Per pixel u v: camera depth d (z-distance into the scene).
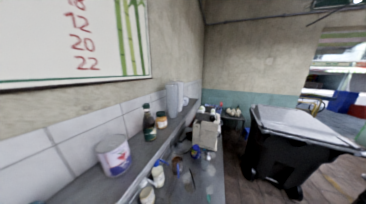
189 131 1.173
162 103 0.693
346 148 0.631
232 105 2.410
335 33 2.068
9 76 0.137
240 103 2.322
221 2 1.869
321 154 0.776
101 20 0.260
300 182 0.936
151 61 0.530
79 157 0.251
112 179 0.249
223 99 2.454
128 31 0.352
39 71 0.168
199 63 1.918
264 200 1.025
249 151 1.355
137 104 0.460
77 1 0.205
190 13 1.068
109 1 0.271
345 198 0.972
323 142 0.742
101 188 0.225
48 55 0.177
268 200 1.023
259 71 1.981
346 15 1.284
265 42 1.798
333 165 1.393
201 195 0.548
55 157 0.205
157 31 0.544
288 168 0.999
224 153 1.755
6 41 0.131
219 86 2.400
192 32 1.229
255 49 1.896
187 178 0.651
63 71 0.201
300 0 1.437
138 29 0.395
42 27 0.164
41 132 0.183
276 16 1.593
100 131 0.304
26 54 0.151
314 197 1.013
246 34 1.879
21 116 0.159
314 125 0.904
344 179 1.174
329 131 0.807
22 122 0.160
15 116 0.152
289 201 0.998
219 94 2.457
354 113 3.020
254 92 2.134
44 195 0.187
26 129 0.165
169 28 0.668
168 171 0.700
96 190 0.219
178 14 0.776
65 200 0.193
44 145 0.187
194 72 1.575
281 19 1.604
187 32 1.044
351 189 1.052
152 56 0.532
